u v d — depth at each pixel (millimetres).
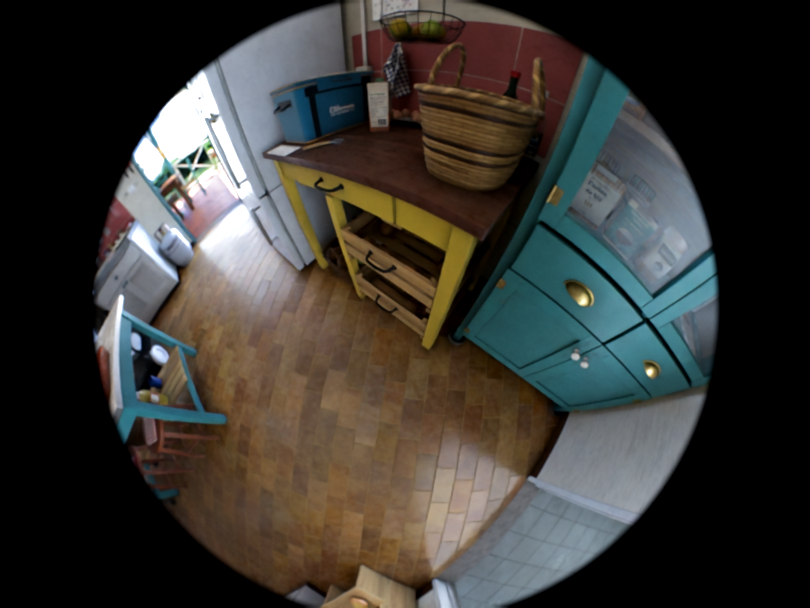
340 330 1157
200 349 1039
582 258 332
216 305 1211
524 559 453
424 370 1066
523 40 178
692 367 155
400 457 857
